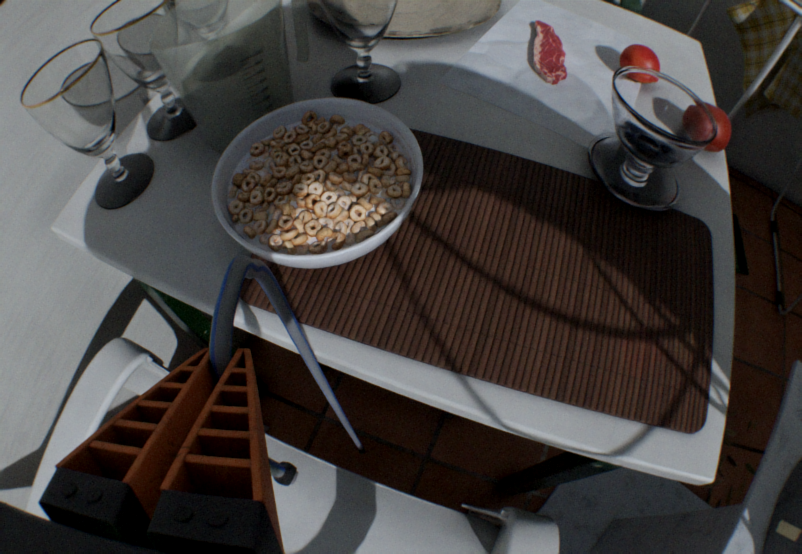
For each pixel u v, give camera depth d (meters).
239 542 0.073
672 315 0.354
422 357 0.347
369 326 0.360
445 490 0.951
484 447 0.994
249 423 0.109
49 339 0.508
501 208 0.409
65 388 0.556
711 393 0.322
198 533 0.073
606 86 0.503
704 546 0.461
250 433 0.105
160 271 0.393
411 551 0.545
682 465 0.297
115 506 0.076
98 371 0.435
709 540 0.461
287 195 0.360
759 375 1.016
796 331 1.068
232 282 0.151
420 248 0.391
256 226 0.349
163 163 0.457
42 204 0.441
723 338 0.345
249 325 0.369
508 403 0.332
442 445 1.000
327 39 0.551
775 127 1.134
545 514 0.898
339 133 0.395
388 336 0.356
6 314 0.422
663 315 0.355
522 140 0.455
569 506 0.902
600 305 0.362
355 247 0.320
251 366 0.137
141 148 0.471
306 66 0.523
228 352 0.141
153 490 0.093
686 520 0.572
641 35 0.574
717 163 0.446
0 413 0.427
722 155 0.453
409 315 0.363
